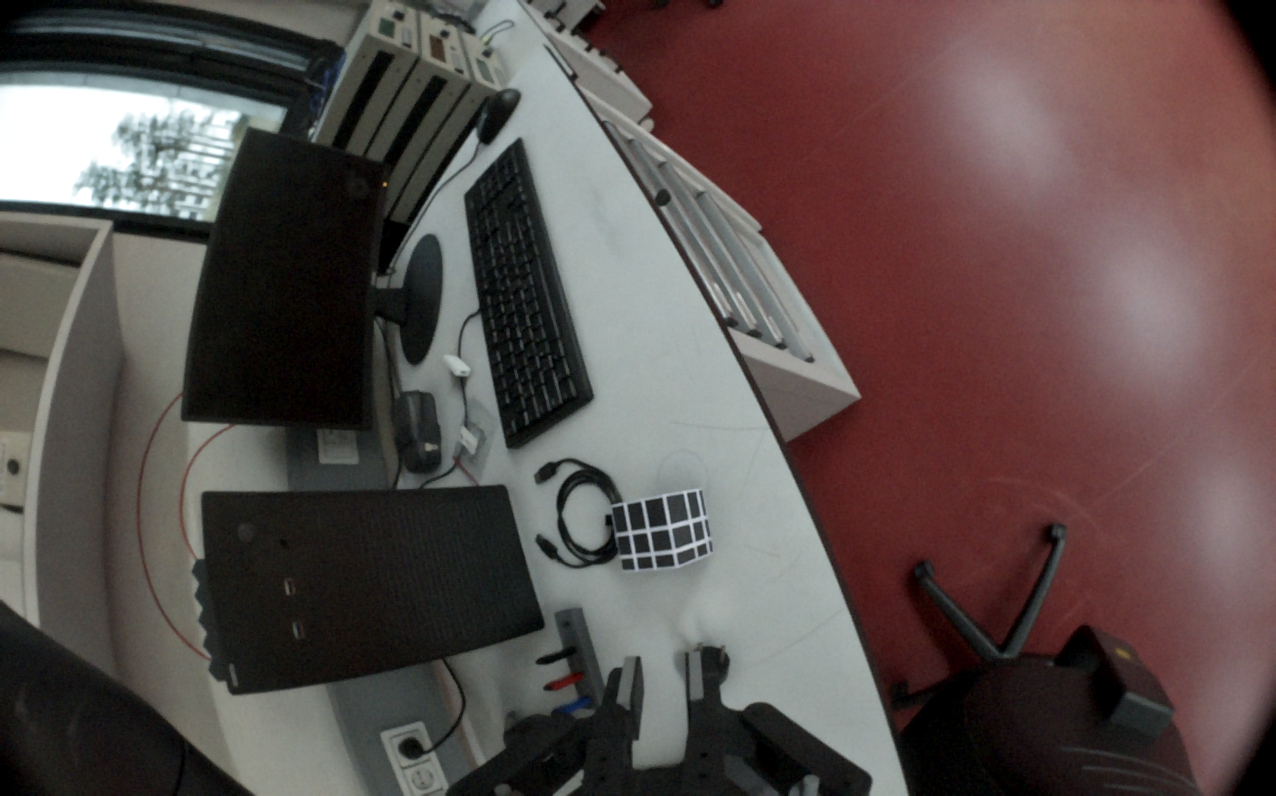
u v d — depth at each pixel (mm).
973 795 347
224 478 605
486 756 607
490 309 581
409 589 405
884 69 998
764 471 347
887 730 248
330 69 798
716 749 111
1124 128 493
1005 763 195
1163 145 403
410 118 820
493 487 540
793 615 318
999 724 248
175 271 652
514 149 609
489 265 593
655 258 433
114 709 50
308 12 1453
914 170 976
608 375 465
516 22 1014
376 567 391
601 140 498
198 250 713
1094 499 639
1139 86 404
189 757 67
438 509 474
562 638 467
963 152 870
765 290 866
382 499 431
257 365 524
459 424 665
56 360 229
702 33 1468
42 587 150
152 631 381
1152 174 460
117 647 315
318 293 615
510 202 585
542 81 602
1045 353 755
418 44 754
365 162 704
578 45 1306
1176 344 474
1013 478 800
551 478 515
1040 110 682
